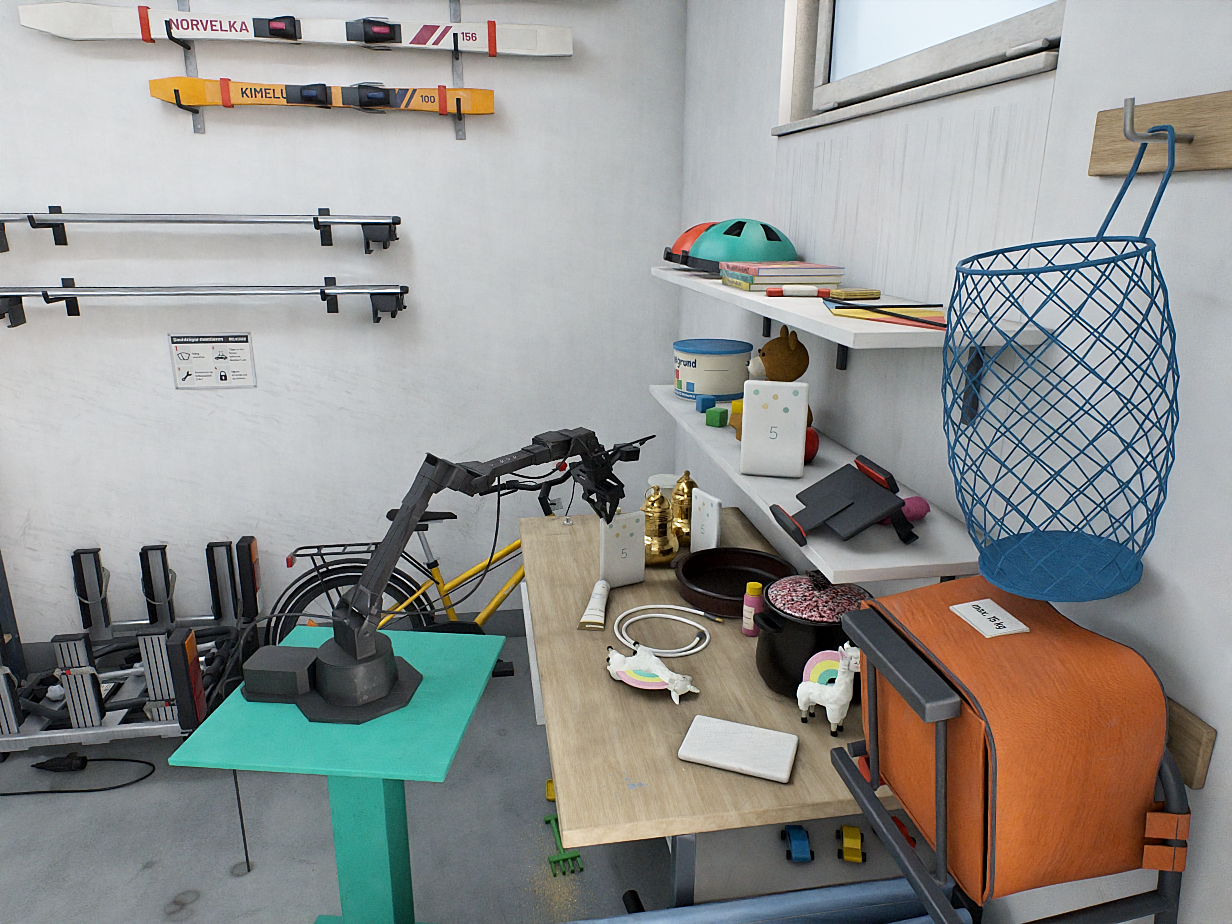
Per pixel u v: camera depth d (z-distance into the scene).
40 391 2.729
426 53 2.642
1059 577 0.900
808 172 1.796
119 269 2.667
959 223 1.242
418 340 2.887
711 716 1.388
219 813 2.302
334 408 2.904
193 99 2.498
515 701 2.840
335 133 2.663
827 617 1.381
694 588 1.735
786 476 1.460
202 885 2.057
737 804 1.182
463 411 2.983
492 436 3.027
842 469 1.289
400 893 1.567
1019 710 0.802
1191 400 0.848
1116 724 0.808
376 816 1.473
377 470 2.991
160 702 2.333
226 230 2.688
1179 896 0.854
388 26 2.501
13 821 2.266
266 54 2.569
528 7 2.655
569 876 2.095
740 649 1.602
